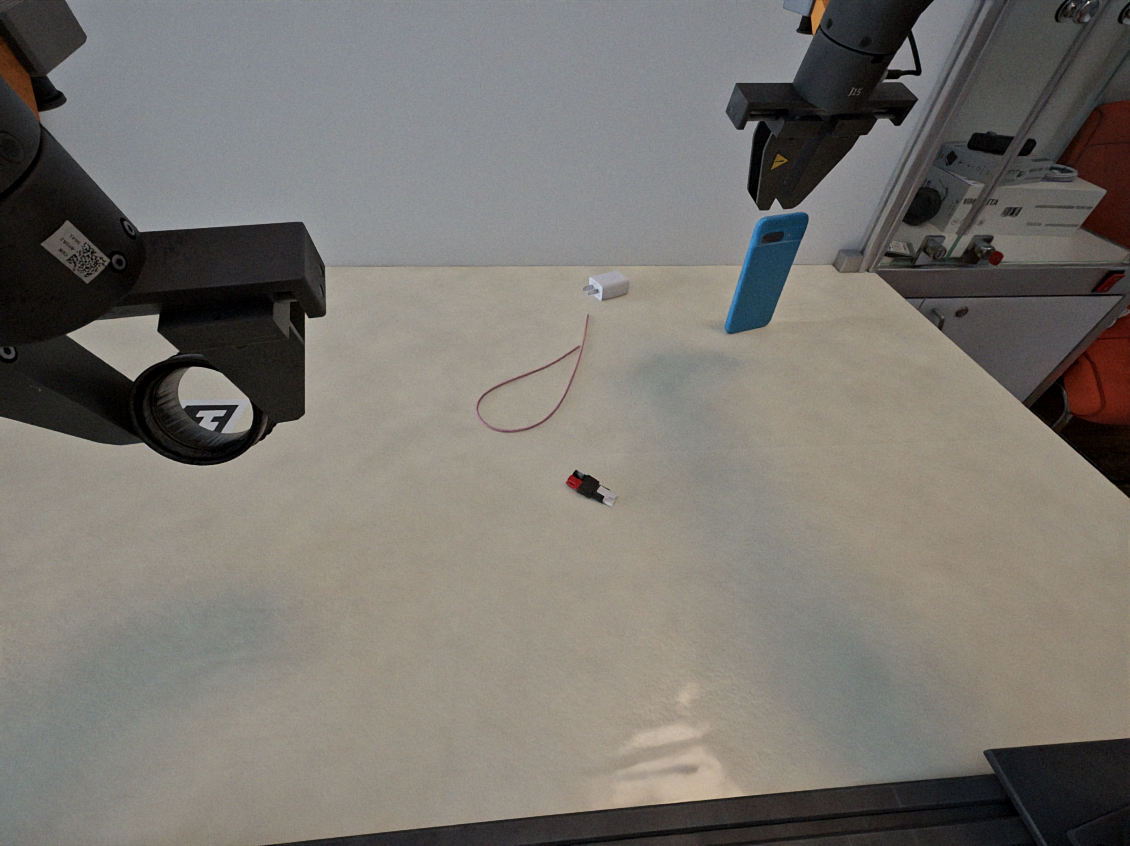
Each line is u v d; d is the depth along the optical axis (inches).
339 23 21.09
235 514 16.09
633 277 29.05
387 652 13.13
